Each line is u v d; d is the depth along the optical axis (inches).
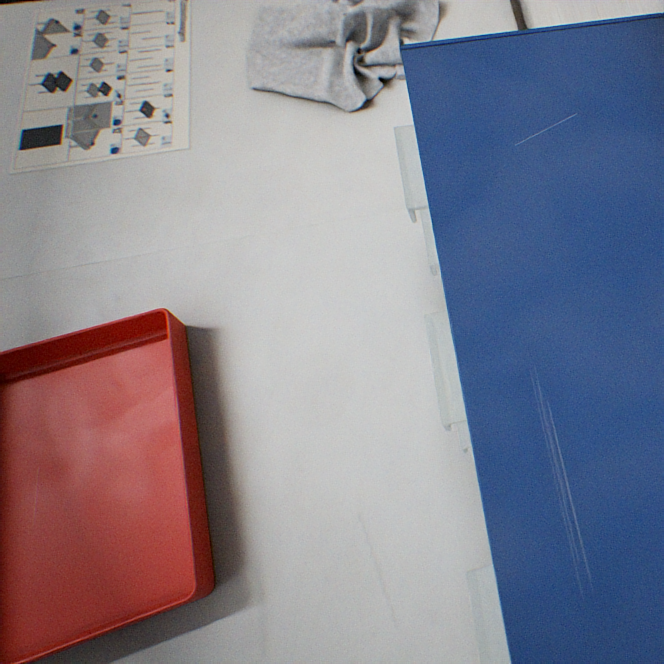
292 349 18.55
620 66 13.38
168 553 15.81
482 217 11.40
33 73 30.73
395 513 16.79
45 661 14.70
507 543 9.01
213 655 15.04
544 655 8.43
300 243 20.12
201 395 17.73
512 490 9.34
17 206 27.50
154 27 32.71
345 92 31.53
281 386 18.04
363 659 15.26
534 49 13.38
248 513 16.48
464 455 17.62
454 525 16.79
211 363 18.15
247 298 19.14
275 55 32.50
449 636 15.64
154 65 31.60
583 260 11.19
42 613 15.01
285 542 16.25
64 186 28.14
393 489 17.06
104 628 14.13
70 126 29.55
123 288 18.93
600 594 8.82
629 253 11.34
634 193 11.94
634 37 13.81
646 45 13.73
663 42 13.82
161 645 15.03
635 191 11.96
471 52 13.19
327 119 31.07
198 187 28.72
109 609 15.17
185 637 15.15
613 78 13.21
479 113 12.48
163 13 33.19
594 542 9.12
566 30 13.72
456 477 17.34
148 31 32.55
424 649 15.47
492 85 12.83
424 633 15.62
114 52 31.75
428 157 11.89
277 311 19.03
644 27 13.97
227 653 15.08
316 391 18.06
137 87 30.90
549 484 9.42
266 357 18.37
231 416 17.54
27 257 26.49
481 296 10.70
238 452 17.13
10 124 29.34
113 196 28.13
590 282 11.01
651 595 8.87
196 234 27.66
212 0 33.94
